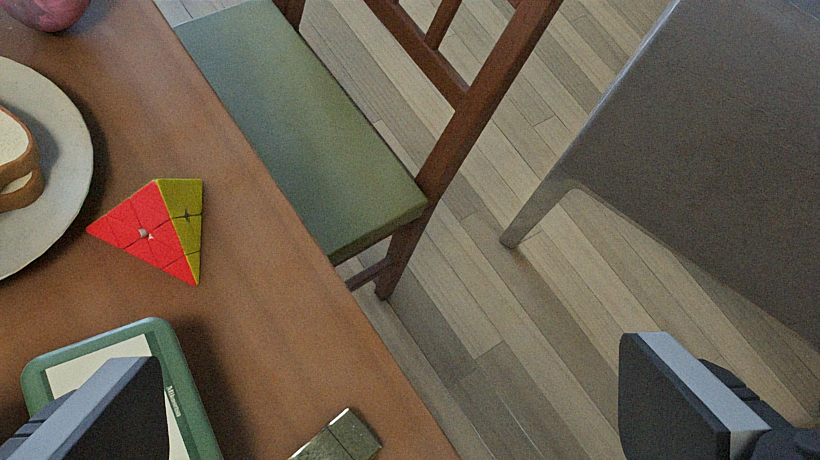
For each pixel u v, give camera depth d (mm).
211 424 497
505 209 1494
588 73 1737
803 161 923
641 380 113
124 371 112
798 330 1136
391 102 1557
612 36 1818
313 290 560
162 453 121
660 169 1065
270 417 508
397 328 1314
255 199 585
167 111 605
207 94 622
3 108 519
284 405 514
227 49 985
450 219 1451
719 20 862
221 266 552
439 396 1272
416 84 1597
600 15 1845
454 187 1490
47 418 106
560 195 1255
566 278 1449
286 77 986
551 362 1353
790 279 1070
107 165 570
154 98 608
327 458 491
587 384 1349
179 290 535
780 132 914
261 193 589
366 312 1314
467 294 1380
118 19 637
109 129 585
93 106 591
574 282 1449
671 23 902
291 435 505
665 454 104
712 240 1103
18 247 505
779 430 84
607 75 1749
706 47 894
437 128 1552
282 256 567
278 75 985
